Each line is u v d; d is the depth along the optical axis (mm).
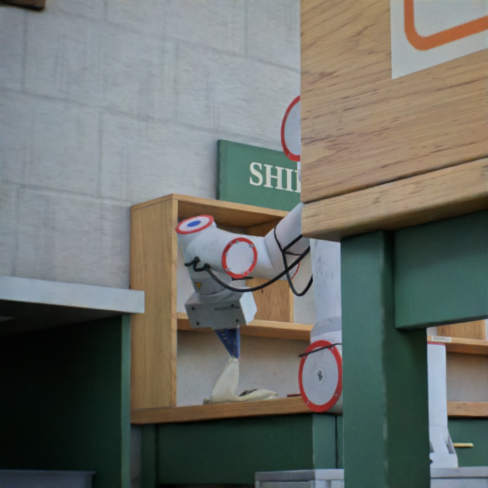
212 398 2596
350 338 925
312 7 971
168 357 2720
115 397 2177
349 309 930
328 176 933
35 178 2745
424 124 868
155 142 2978
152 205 2834
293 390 3133
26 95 2759
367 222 900
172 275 2748
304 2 979
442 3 869
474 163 831
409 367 914
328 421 2416
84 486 2122
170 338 2723
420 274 896
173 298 2740
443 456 2160
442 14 867
